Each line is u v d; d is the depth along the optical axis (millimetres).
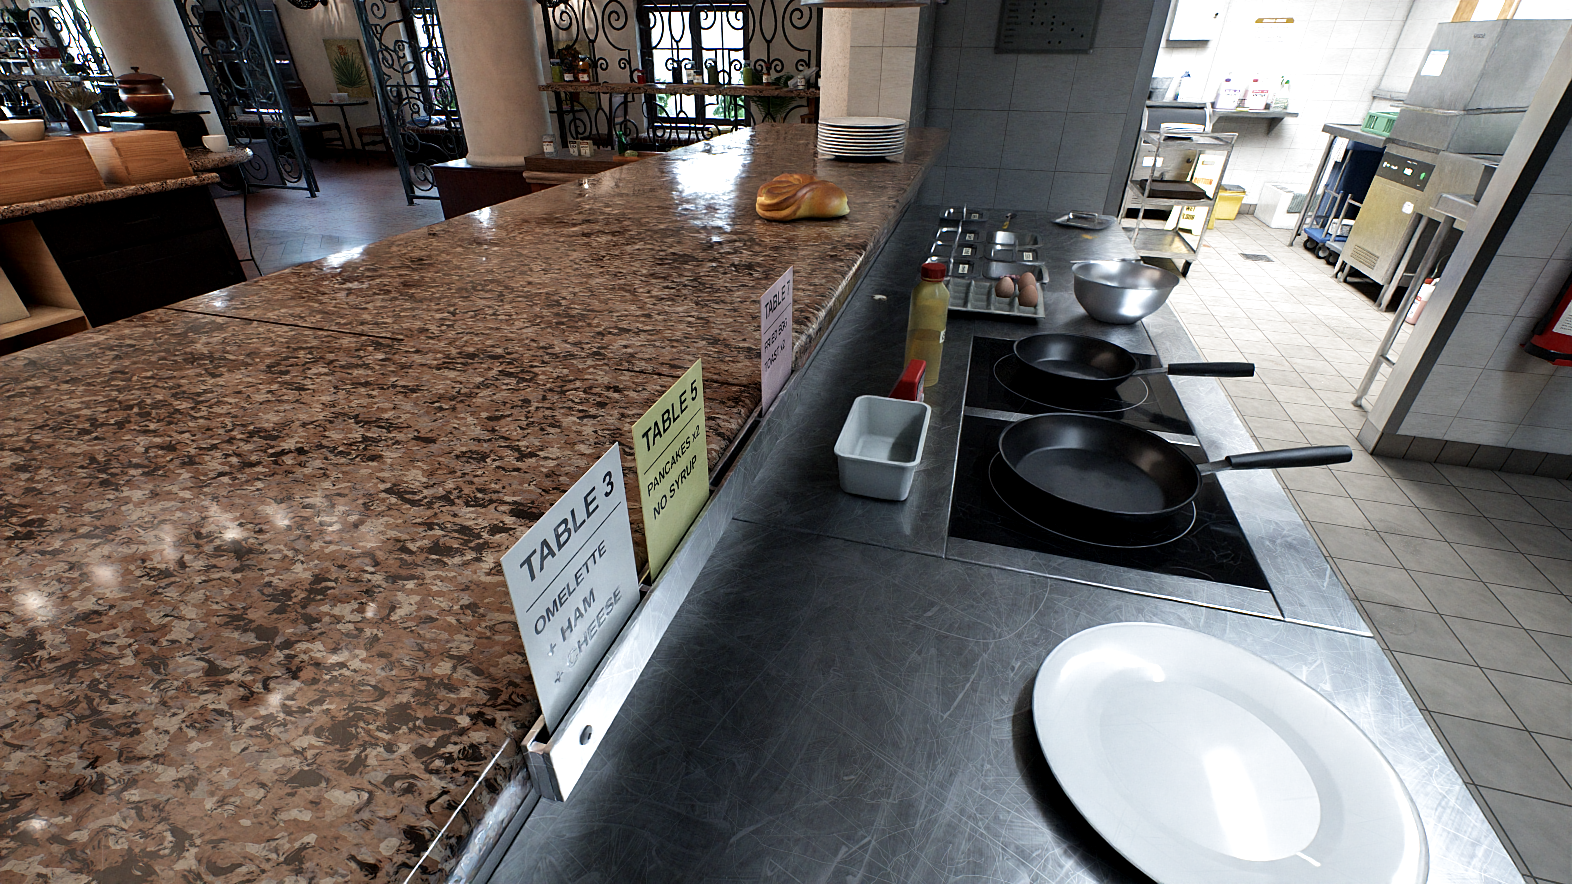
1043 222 2215
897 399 959
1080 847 486
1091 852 483
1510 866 475
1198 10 5764
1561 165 2099
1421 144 3898
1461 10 4845
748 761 543
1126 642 630
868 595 708
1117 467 918
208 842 215
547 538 233
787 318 500
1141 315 1362
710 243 868
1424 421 2566
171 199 2784
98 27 6313
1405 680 1719
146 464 408
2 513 365
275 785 232
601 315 635
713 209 1048
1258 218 6327
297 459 413
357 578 321
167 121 3525
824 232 921
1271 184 6294
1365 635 664
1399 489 2463
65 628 293
